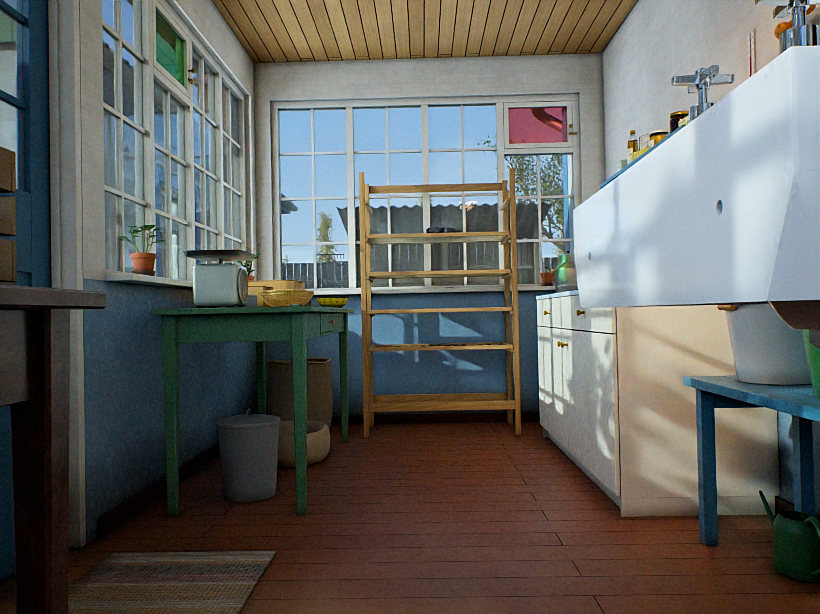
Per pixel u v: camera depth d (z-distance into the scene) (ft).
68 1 6.938
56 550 2.537
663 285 1.946
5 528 6.041
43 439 2.494
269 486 8.567
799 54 1.230
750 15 7.918
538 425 13.632
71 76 6.925
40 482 2.494
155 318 8.872
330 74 14.434
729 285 1.509
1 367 2.293
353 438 12.618
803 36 1.821
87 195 7.130
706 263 1.634
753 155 1.383
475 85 14.367
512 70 14.357
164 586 5.772
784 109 1.258
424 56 14.303
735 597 5.363
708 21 9.063
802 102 1.228
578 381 9.226
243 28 12.731
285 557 6.461
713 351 7.515
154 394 8.787
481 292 14.293
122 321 7.897
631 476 7.511
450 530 7.162
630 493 7.508
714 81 2.523
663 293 1.947
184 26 10.576
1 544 5.980
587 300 2.923
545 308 11.599
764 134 1.336
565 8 12.169
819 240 1.284
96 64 7.391
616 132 13.401
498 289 13.976
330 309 9.402
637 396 7.524
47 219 6.825
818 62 1.228
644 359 7.529
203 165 11.592
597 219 2.714
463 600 5.412
